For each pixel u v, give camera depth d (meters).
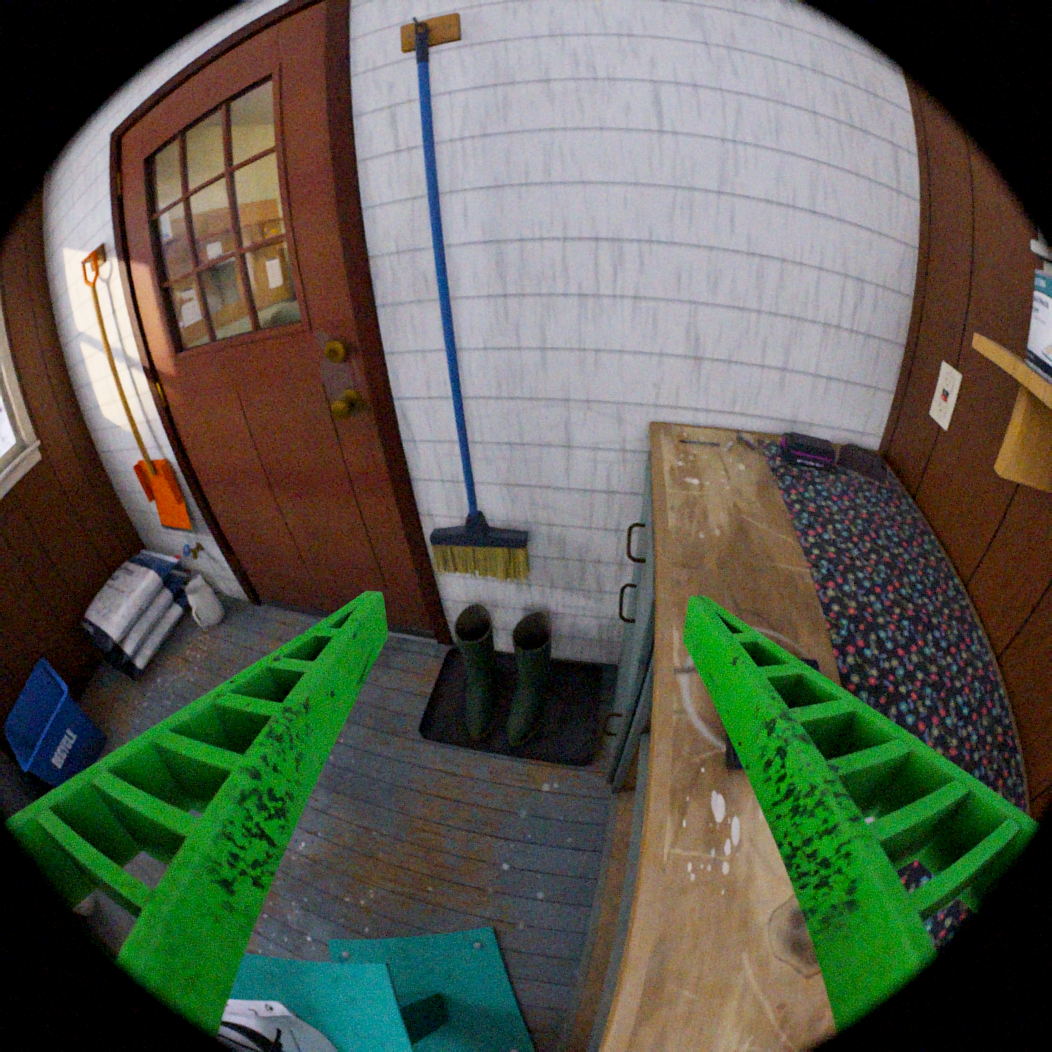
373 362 0.952
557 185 0.659
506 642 1.529
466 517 1.115
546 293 0.804
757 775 0.057
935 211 0.402
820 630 0.467
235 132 1.564
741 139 0.514
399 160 0.658
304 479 1.245
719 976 0.198
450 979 0.697
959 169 0.265
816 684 0.061
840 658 0.430
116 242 0.763
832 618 0.476
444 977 0.701
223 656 1.550
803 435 0.750
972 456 0.470
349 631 0.080
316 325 0.929
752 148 0.520
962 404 0.485
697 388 0.860
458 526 1.175
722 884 0.270
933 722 0.330
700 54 0.408
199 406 1.146
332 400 1.057
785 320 0.719
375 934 0.798
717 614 0.089
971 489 0.476
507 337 0.878
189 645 1.587
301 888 0.881
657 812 0.336
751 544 0.597
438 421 1.038
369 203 0.725
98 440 1.379
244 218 1.983
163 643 1.575
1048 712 0.211
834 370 0.748
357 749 1.271
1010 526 0.369
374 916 0.843
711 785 0.348
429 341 0.913
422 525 1.260
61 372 1.114
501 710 1.376
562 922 0.840
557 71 0.498
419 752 1.268
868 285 0.611
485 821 1.089
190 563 1.752
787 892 0.247
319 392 1.045
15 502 0.957
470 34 0.450
